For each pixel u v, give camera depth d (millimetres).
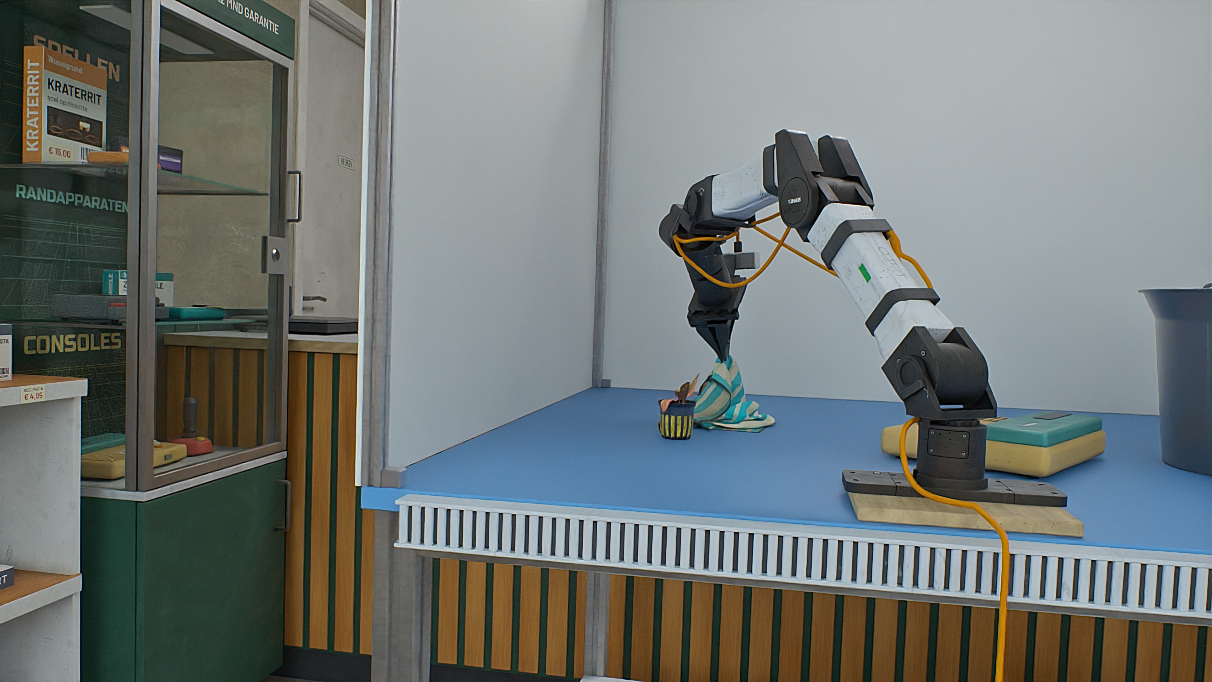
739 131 1864
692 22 1874
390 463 921
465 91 1091
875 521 780
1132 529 784
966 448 823
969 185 1783
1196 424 1078
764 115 1853
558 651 2212
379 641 868
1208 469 1067
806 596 2106
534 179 1411
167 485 1791
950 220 1792
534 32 1376
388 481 850
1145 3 1711
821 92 1830
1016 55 1758
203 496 1905
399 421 939
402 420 947
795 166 1015
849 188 1015
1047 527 753
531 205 1400
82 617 1755
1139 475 1058
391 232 854
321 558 2317
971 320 1792
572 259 1693
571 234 1676
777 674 2124
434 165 1004
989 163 1775
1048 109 1751
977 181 1780
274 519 2188
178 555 1829
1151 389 1734
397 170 908
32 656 1659
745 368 1879
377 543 865
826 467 1044
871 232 965
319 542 2316
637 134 1904
